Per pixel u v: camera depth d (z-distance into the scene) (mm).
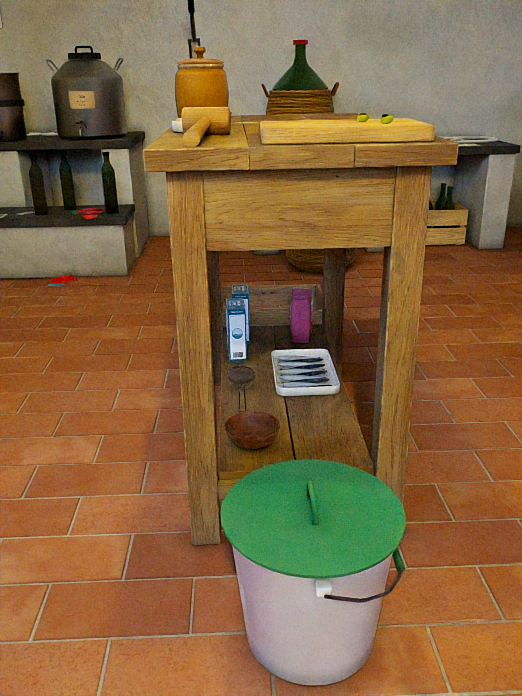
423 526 1382
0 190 3312
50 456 1665
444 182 3911
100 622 1153
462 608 1168
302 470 1121
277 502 1037
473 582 1227
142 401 1939
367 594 955
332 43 3585
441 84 3692
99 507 1463
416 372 2094
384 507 1022
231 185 1059
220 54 3587
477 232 3538
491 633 1115
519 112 3768
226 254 3531
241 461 1320
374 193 1073
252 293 2399
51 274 3158
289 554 925
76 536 1375
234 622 1147
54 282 3086
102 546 1341
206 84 1381
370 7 3522
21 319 2625
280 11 3513
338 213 1084
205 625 1142
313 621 947
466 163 3673
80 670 1060
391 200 1078
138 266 3336
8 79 3151
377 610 1014
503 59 3652
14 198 3331
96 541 1356
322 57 3611
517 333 2390
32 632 1138
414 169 1054
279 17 3525
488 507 1438
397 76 3666
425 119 3764
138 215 3523
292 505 1029
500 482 1525
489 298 2766
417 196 1072
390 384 1207
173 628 1138
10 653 1094
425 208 1080
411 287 1134
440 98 3722
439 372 2091
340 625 958
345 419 1473
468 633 1117
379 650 1086
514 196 3959
